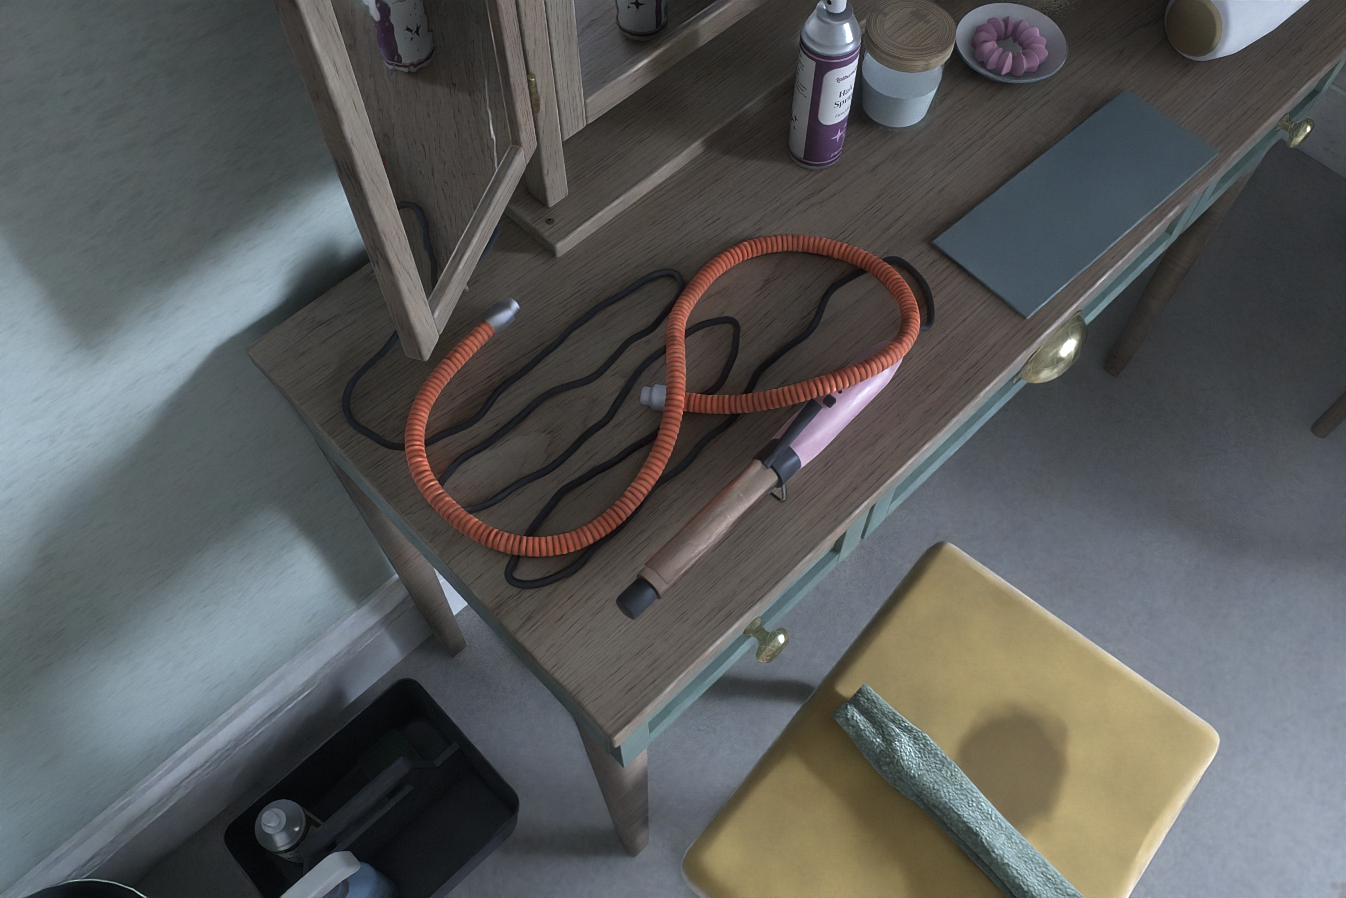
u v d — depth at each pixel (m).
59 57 0.708
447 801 1.527
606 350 0.965
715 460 0.915
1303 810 1.521
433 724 1.575
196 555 1.148
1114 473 1.764
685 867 1.061
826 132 1.016
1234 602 1.662
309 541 1.283
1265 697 1.595
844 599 1.667
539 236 1.008
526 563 0.873
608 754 0.966
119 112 0.764
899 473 0.912
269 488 1.163
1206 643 1.633
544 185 0.989
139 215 0.830
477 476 0.909
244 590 1.252
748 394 0.905
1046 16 1.122
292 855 1.388
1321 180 2.045
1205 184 1.058
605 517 0.868
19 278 0.791
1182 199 1.043
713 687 1.605
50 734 1.165
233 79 0.812
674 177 1.056
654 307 0.986
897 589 1.192
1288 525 1.721
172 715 1.312
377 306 0.987
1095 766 1.095
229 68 0.804
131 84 0.757
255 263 0.945
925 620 1.166
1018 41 1.116
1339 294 1.925
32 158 0.740
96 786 1.293
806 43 0.944
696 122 1.064
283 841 1.350
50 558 0.997
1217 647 1.630
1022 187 1.044
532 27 0.846
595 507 0.895
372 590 1.466
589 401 0.941
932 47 1.001
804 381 0.894
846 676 1.139
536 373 0.954
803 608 1.660
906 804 1.079
